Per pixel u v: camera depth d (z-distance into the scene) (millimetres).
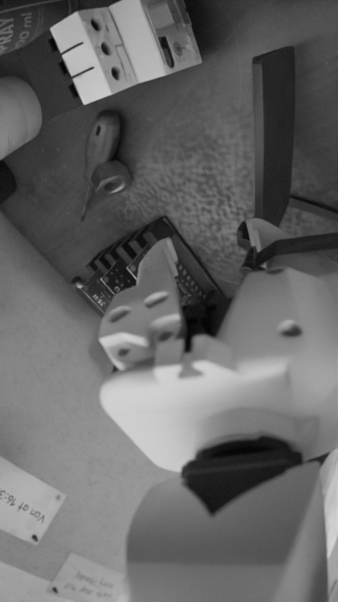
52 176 315
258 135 113
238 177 222
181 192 260
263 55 93
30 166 317
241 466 56
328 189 193
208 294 329
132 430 74
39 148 289
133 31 108
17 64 209
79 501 482
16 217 415
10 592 380
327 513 1360
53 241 418
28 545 415
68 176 305
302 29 118
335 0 92
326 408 60
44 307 471
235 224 258
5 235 432
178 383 58
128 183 264
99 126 216
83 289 352
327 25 108
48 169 309
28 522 421
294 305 61
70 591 445
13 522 405
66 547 455
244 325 61
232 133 196
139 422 71
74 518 472
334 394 56
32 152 298
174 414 66
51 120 253
